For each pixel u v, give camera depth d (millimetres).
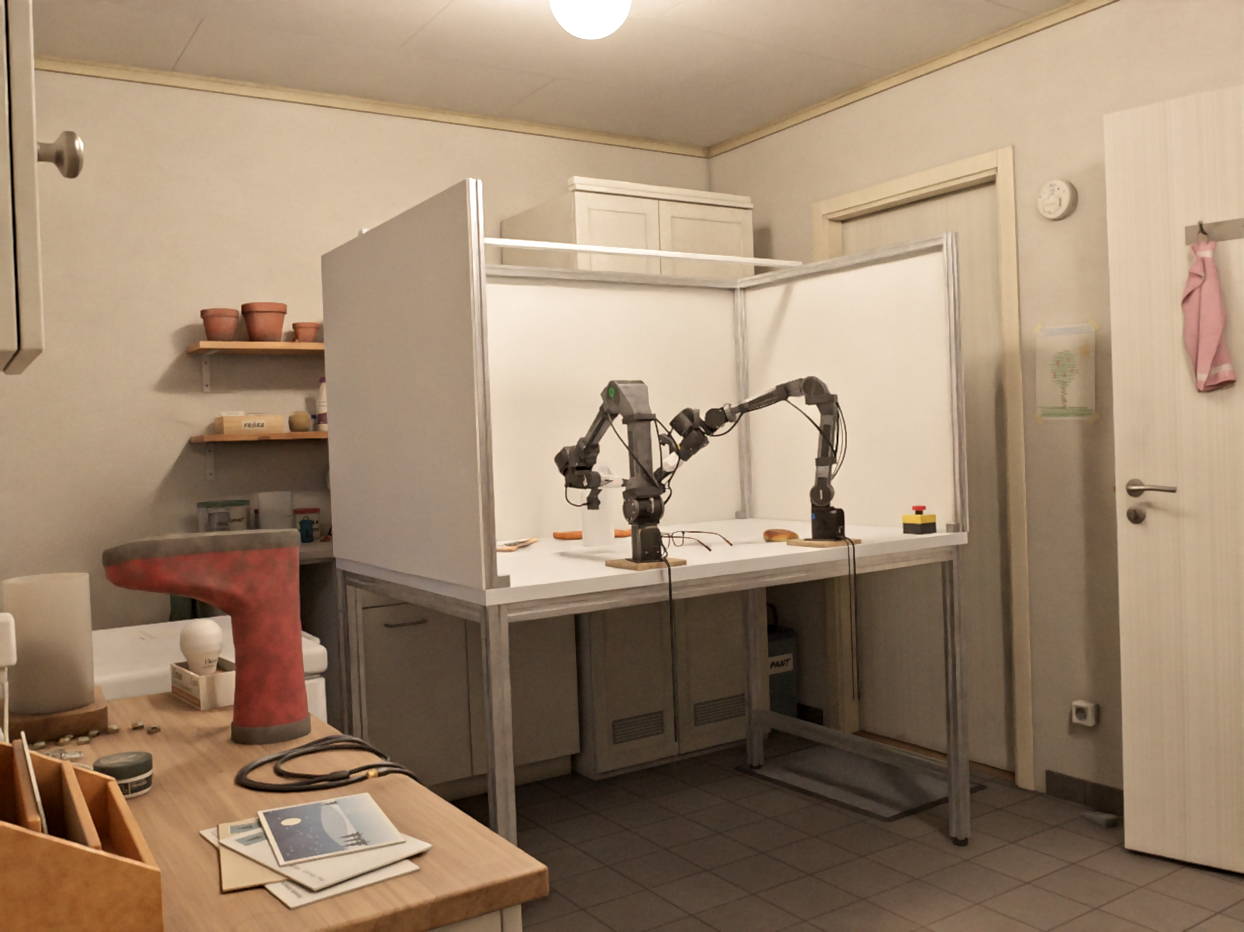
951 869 2912
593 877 2958
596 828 3333
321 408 3720
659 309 3681
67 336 3407
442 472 2384
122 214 3497
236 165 3697
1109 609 3262
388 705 3450
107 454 3469
